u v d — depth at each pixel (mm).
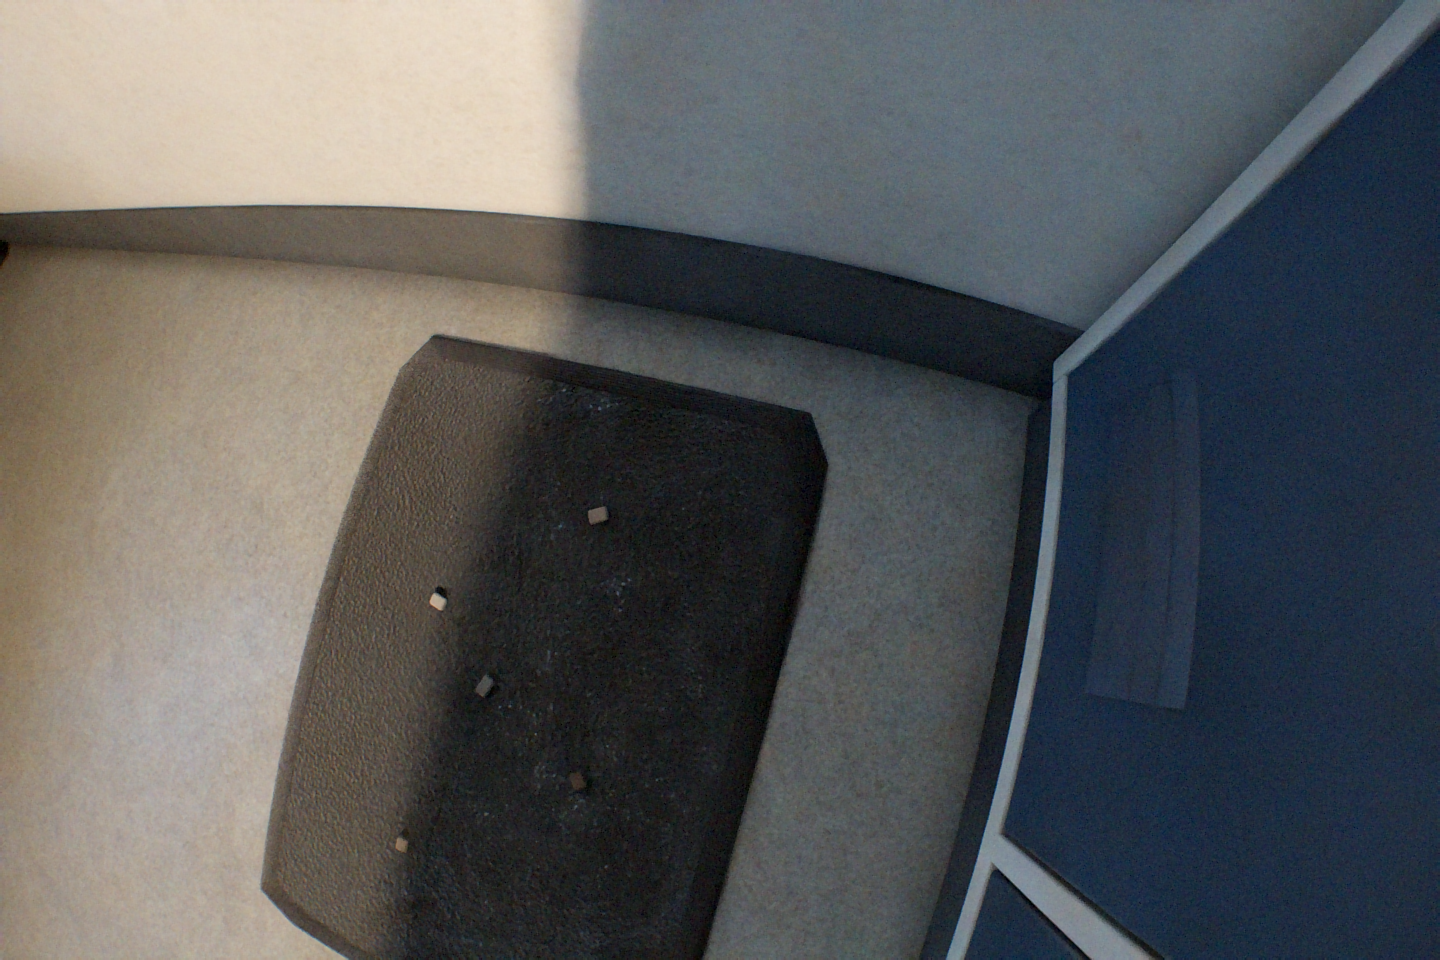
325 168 328
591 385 422
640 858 329
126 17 180
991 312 328
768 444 406
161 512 412
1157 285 218
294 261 482
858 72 201
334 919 310
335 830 331
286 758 345
